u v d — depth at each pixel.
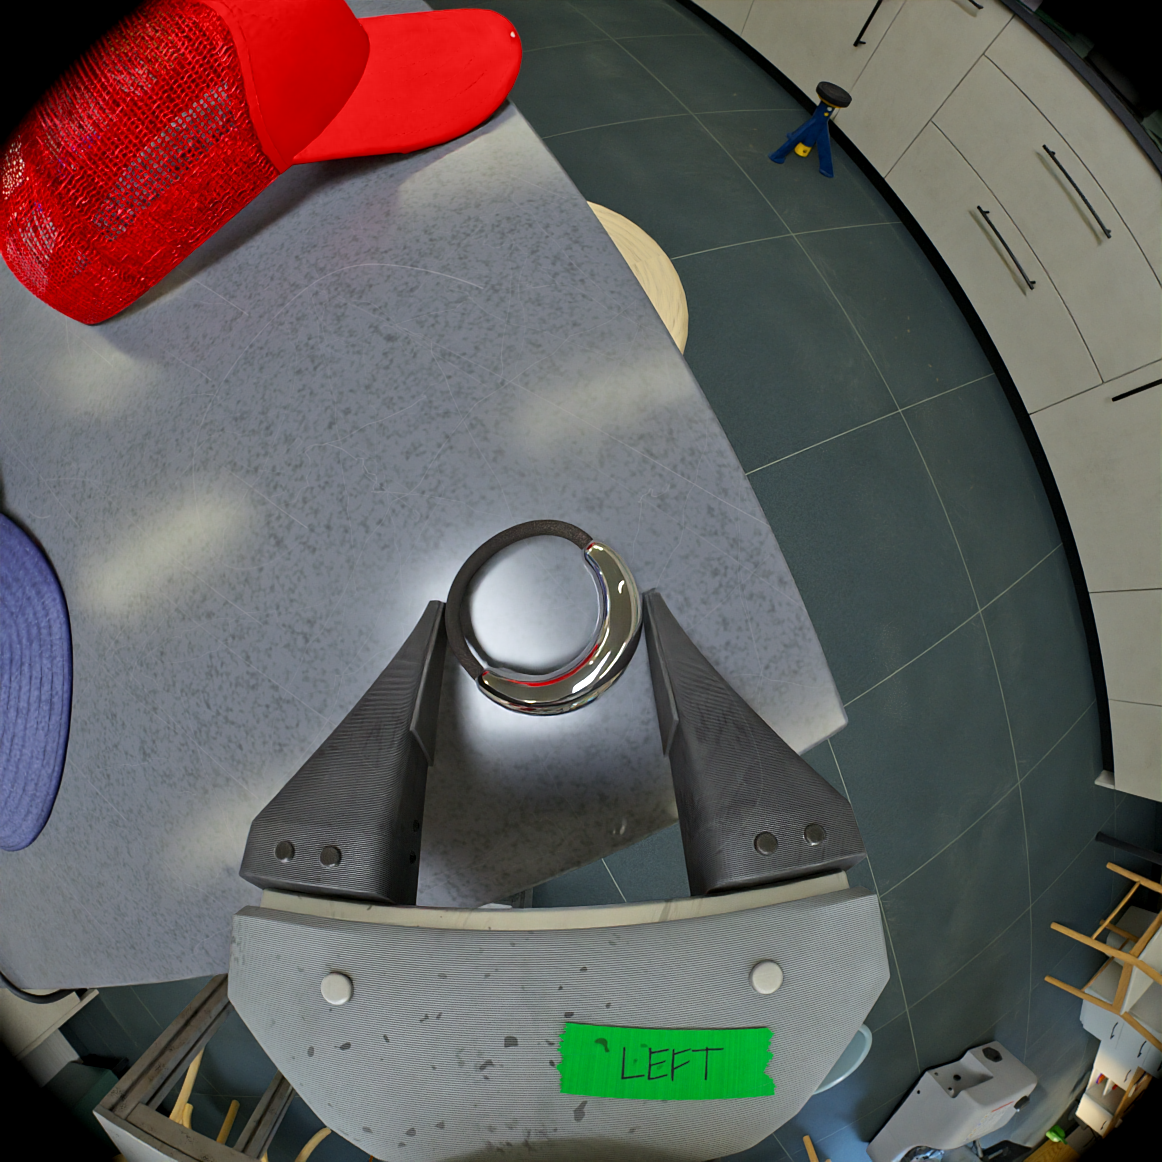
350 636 0.149
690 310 1.126
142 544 0.142
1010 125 0.612
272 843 0.079
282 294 0.150
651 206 1.134
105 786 0.136
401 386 0.153
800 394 1.141
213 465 0.146
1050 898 1.176
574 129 1.130
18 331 0.134
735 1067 0.052
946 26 0.522
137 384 0.143
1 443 0.133
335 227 0.153
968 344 1.208
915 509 1.157
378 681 0.115
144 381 0.144
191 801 0.140
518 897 0.936
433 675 0.125
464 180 0.158
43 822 0.127
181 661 0.142
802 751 0.160
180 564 0.144
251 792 0.143
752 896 0.083
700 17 1.210
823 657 0.161
